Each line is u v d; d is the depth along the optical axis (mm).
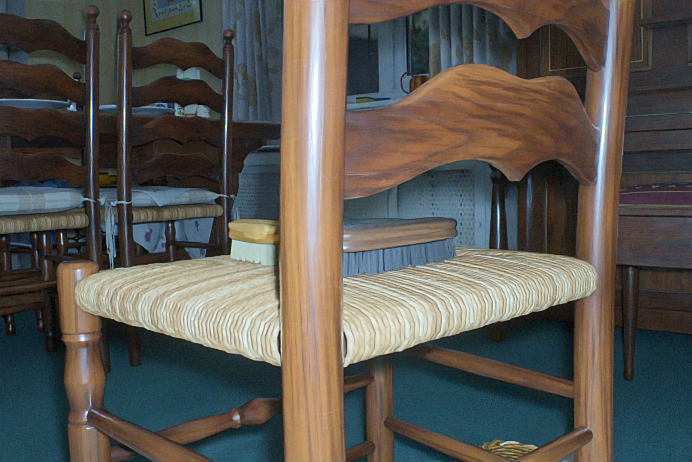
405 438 1417
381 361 971
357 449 962
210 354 2128
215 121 2266
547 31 2224
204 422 787
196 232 2457
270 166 3295
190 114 2575
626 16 652
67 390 682
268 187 3333
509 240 2579
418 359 2018
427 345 906
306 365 428
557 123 572
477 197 2578
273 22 3291
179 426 770
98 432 687
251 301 502
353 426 1493
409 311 495
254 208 3716
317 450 433
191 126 2108
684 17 1881
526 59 2280
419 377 1840
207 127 2165
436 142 477
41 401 1695
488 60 2581
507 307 575
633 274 1720
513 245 2607
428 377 1838
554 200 2278
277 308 480
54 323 2182
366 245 564
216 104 2190
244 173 3435
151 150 2309
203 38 3886
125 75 1920
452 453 873
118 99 1932
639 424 1451
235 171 2592
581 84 2169
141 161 2352
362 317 466
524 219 2329
